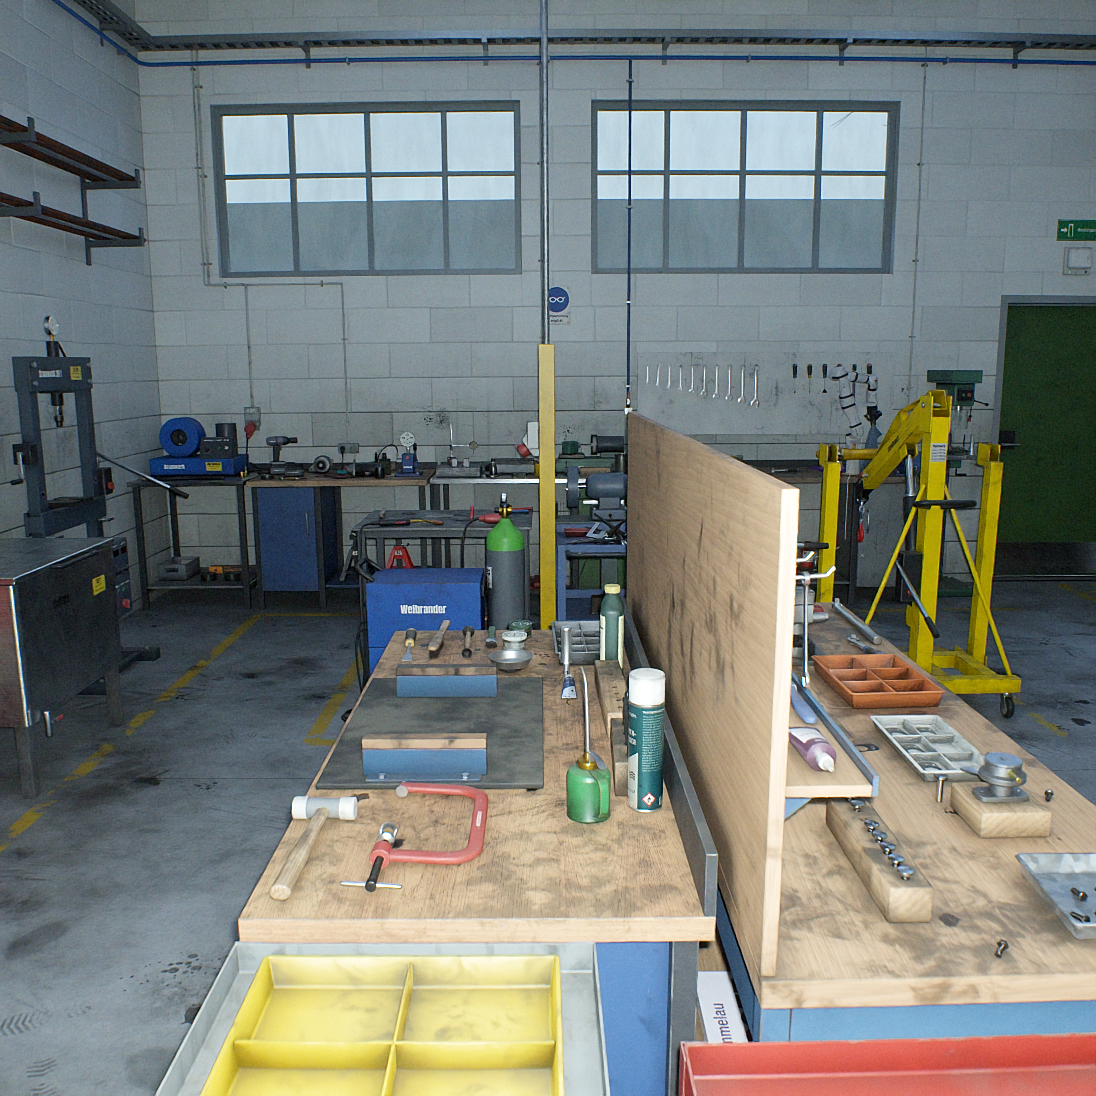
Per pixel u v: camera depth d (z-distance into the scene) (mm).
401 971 1302
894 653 2602
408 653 2717
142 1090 2218
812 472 6860
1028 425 7403
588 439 7258
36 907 2992
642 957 1494
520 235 7048
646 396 7179
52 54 5535
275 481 6558
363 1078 1132
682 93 6800
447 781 1857
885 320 7098
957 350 7139
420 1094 1106
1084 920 1307
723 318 7094
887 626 6214
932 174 6904
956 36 6560
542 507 4992
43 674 3797
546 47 4601
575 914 1424
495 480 6561
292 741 4361
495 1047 1141
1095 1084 1134
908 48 6742
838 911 1368
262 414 7217
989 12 6696
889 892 1328
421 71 6768
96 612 4268
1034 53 6747
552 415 4904
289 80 6775
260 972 1267
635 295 7065
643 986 1504
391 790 1850
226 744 4327
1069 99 6805
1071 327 7264
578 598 4993
